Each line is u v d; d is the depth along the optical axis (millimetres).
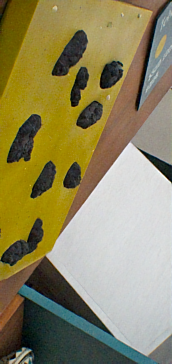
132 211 1772
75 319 1552
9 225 231
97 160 326
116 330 1658
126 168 1818
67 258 1734
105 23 226
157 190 1790
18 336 1683
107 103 268
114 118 320
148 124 2699
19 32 177
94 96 251
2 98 182
